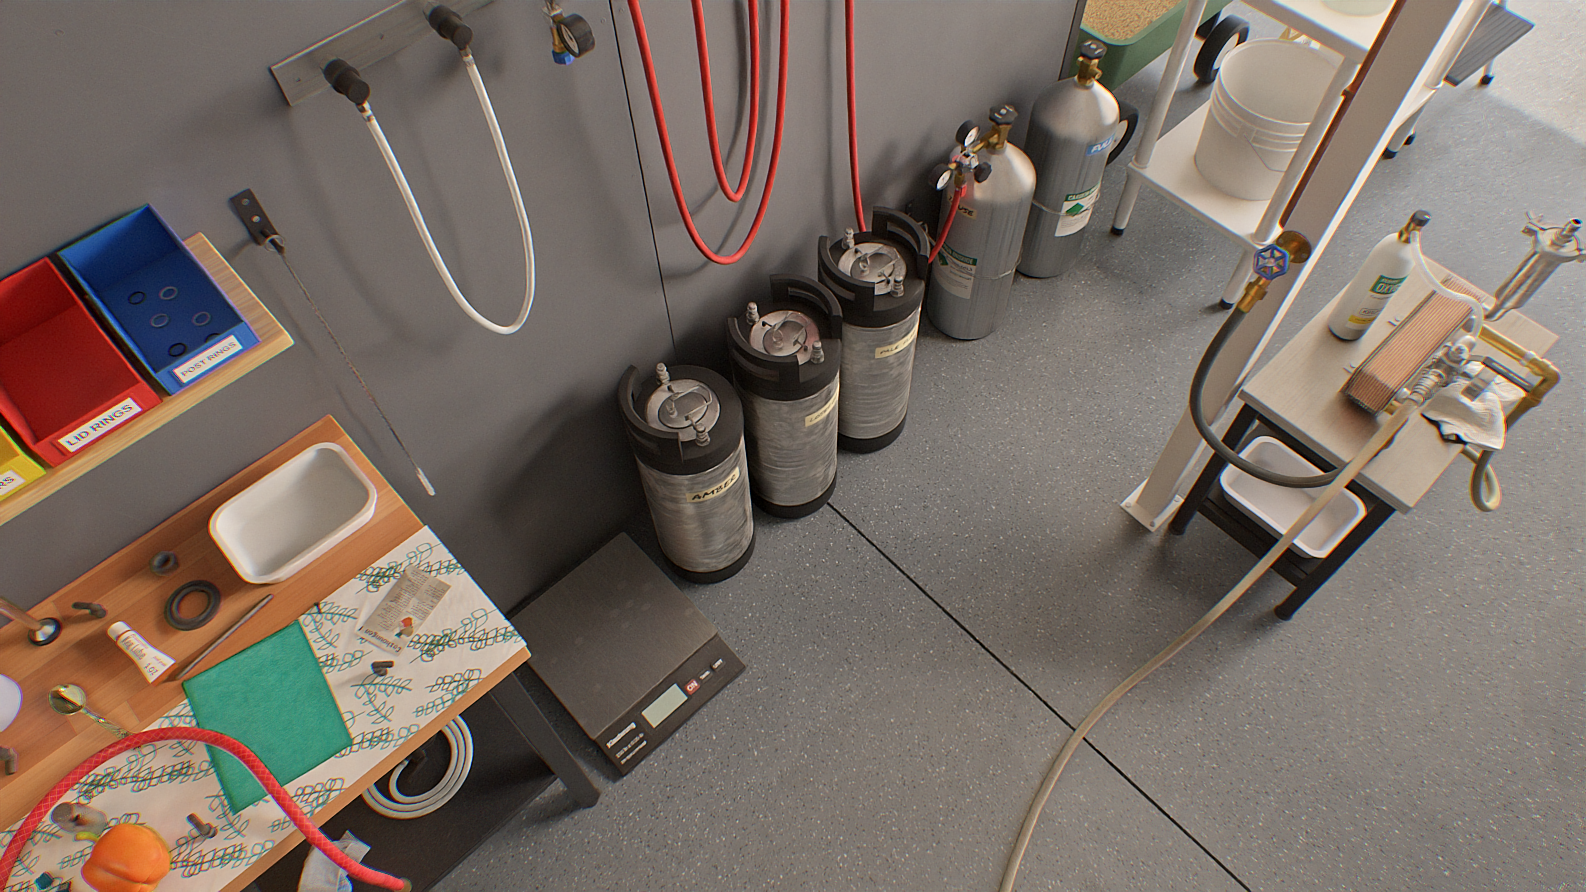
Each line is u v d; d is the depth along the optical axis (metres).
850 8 1.825
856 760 2.212
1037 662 2.322
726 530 2.234
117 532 1.462
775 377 2.019
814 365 2.056
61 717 1.359
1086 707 2.269
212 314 1.193
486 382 1.819
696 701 2.253
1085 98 2.444
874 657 2.330
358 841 1.843
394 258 1.503
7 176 1.076
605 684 2.243
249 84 1.194
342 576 1.461
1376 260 1.898
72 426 1.076
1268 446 2.382
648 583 2.364
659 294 2.017
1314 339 2.063
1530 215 1.854
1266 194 2.668
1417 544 2.468
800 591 2.413
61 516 1.380
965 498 2.537
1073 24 2.509
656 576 2.373
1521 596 2.399
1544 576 2.424
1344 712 2.261
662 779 2.193
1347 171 1.575
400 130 1.375
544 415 2.001
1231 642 2.344
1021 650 2.337
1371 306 1.967
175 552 1.482
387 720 1.354
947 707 2.270
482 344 1.750
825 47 1.896
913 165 2.398
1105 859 2.108
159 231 1.215
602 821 2.150
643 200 1.808
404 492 1.850
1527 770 2.196
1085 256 2.936
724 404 2.007
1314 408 1.979
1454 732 2.238
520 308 1.760
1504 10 3.121
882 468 2.582
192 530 1.500
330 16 1.211
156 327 1.182
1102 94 2.464
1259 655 2.328
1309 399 1.989
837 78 1.982
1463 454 2.460
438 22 1.263
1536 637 2.347
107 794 1.307
